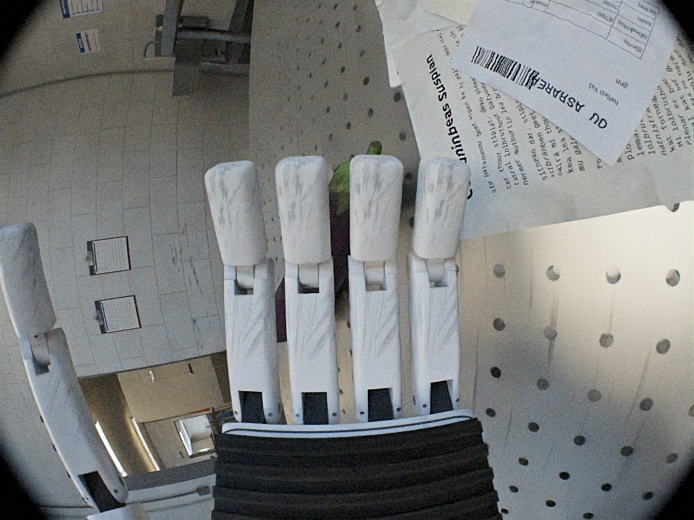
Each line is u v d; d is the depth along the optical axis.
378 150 0.122
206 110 1.735
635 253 0.062
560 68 0.069
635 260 0.062
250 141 0.393
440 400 0.078
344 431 0.065
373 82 0.159
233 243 0.074
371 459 0.058
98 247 1.324
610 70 0.053
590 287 0.078
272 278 0.088
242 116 1.904
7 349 0.792
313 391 0.076
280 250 0.324
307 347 0.078
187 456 6.443
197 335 1.726
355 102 0.177
